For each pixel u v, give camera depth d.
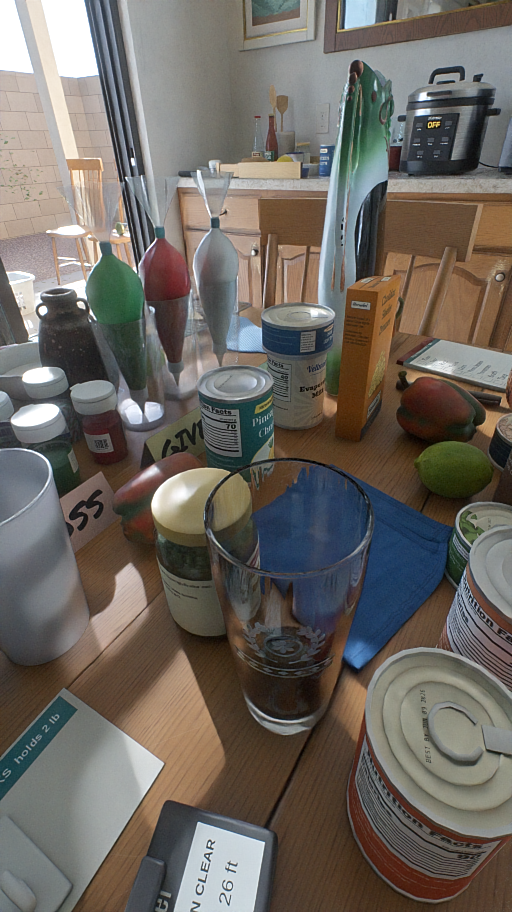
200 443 0.521
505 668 0.228
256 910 0.198
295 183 1.824
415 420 0.502
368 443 0.527
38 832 0.239
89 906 0.216
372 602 0.342
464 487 0.412
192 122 2.176
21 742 0.274
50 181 6.543
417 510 0.430
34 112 6.114
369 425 0.553
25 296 3.330
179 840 0.218
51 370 0.513
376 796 0.189
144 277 0.538
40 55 3.536
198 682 0.300
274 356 0.514
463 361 0.690
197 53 2.087
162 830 0.221
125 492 0.372
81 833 0.238
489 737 0.181
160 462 0.390
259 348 0.769
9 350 0.666
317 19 1.973
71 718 0.284
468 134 1.578
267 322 0.489
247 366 0.458
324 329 0.485
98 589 0.366
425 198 1.622
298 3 1.971
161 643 0.324
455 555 0.348
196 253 0.589
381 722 0.187
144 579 0.372
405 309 1.843
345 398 0.505
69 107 6.475
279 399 0.541
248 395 0.409
